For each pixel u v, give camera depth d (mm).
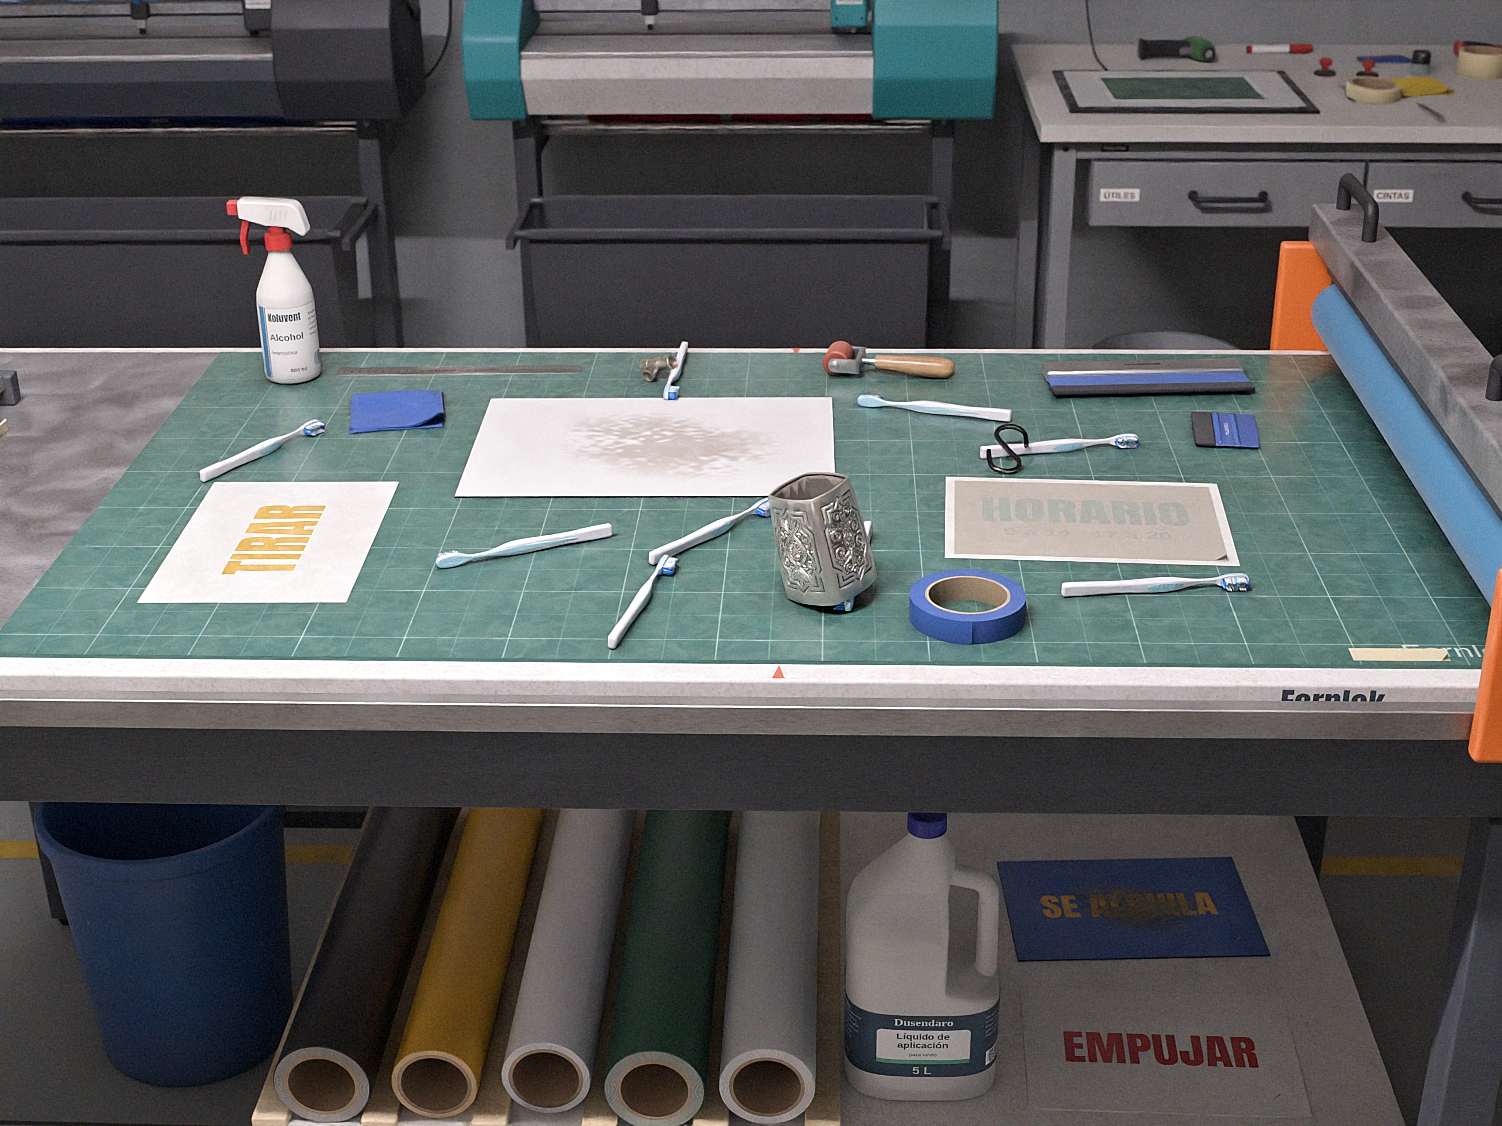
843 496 1961
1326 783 1962
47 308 3954
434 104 4422
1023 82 4003
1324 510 2192
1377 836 3199
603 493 2246
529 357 2650
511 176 4487
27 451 2383
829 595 1970
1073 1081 2348
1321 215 2573
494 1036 2414
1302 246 2626
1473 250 4479
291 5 3791
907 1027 2274
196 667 1909
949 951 2323
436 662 1914
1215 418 2414
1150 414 2447
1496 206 3714
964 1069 2300
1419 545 2110
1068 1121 2292
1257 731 1857
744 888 2553
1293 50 4196
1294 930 2610
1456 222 3730
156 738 1988
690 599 2017
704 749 1970
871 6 3938
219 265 3887
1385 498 2218
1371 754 1946
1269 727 1854
